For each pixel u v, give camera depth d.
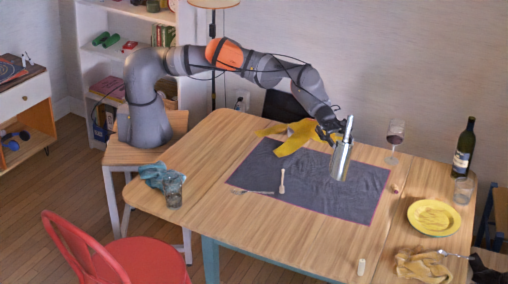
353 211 1.788
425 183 1.988
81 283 1.619
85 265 1.445
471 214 1.814
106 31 3.033
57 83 3.349
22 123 2.962
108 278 1.646
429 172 2.064
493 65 2.421
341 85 2.714
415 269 1.481
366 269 1.514
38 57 3.139
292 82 1.941
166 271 1.737
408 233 1.694
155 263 1.767
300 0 2.655
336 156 1.762
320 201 1.827
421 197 1.898
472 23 2.400
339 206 1.809
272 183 1.903
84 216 2.500
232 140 2.164
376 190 1.920
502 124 2.486
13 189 2.572
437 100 2.563
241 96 2.899
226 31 2.856
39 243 2.225
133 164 2.045
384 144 2.729
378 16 2.542
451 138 2.595
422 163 2.125
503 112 2.468
